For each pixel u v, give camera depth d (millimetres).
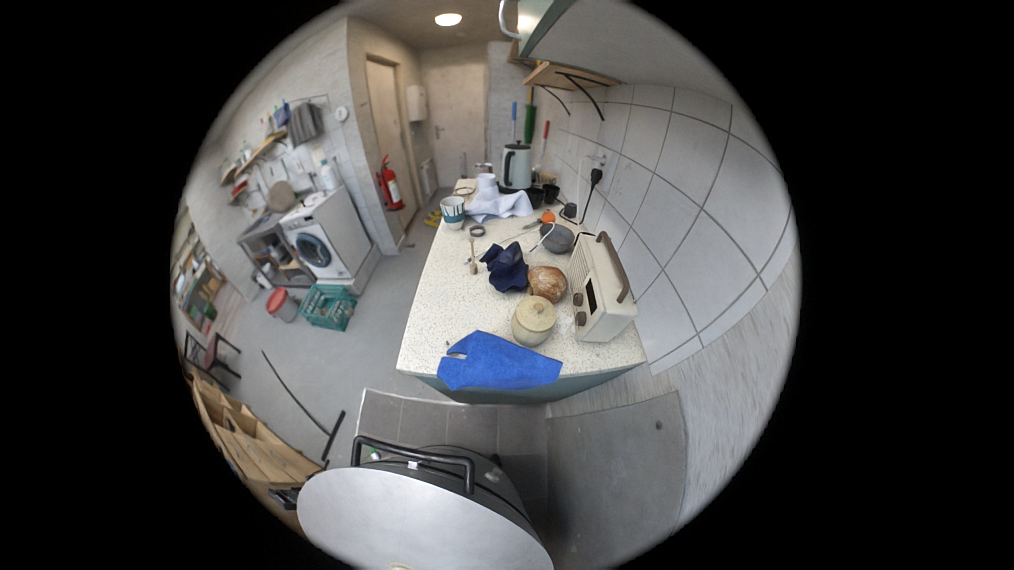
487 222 658
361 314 1430
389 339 1293
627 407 314
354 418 881
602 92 346
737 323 112
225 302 1381
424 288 464
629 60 113
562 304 427
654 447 187
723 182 114
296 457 449
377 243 1811
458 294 451
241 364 863
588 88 407
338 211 1185
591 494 292
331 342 1236
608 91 318
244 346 1013
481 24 753
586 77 292
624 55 104
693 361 190
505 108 1241
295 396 875
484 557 95
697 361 181
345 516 115
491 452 816
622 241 432
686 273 227
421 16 479
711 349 156
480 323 399
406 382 1090
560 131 755
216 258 791
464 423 934
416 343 367
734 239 117
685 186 200
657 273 307
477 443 853
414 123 1843
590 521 213
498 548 114
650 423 227
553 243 496
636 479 182
